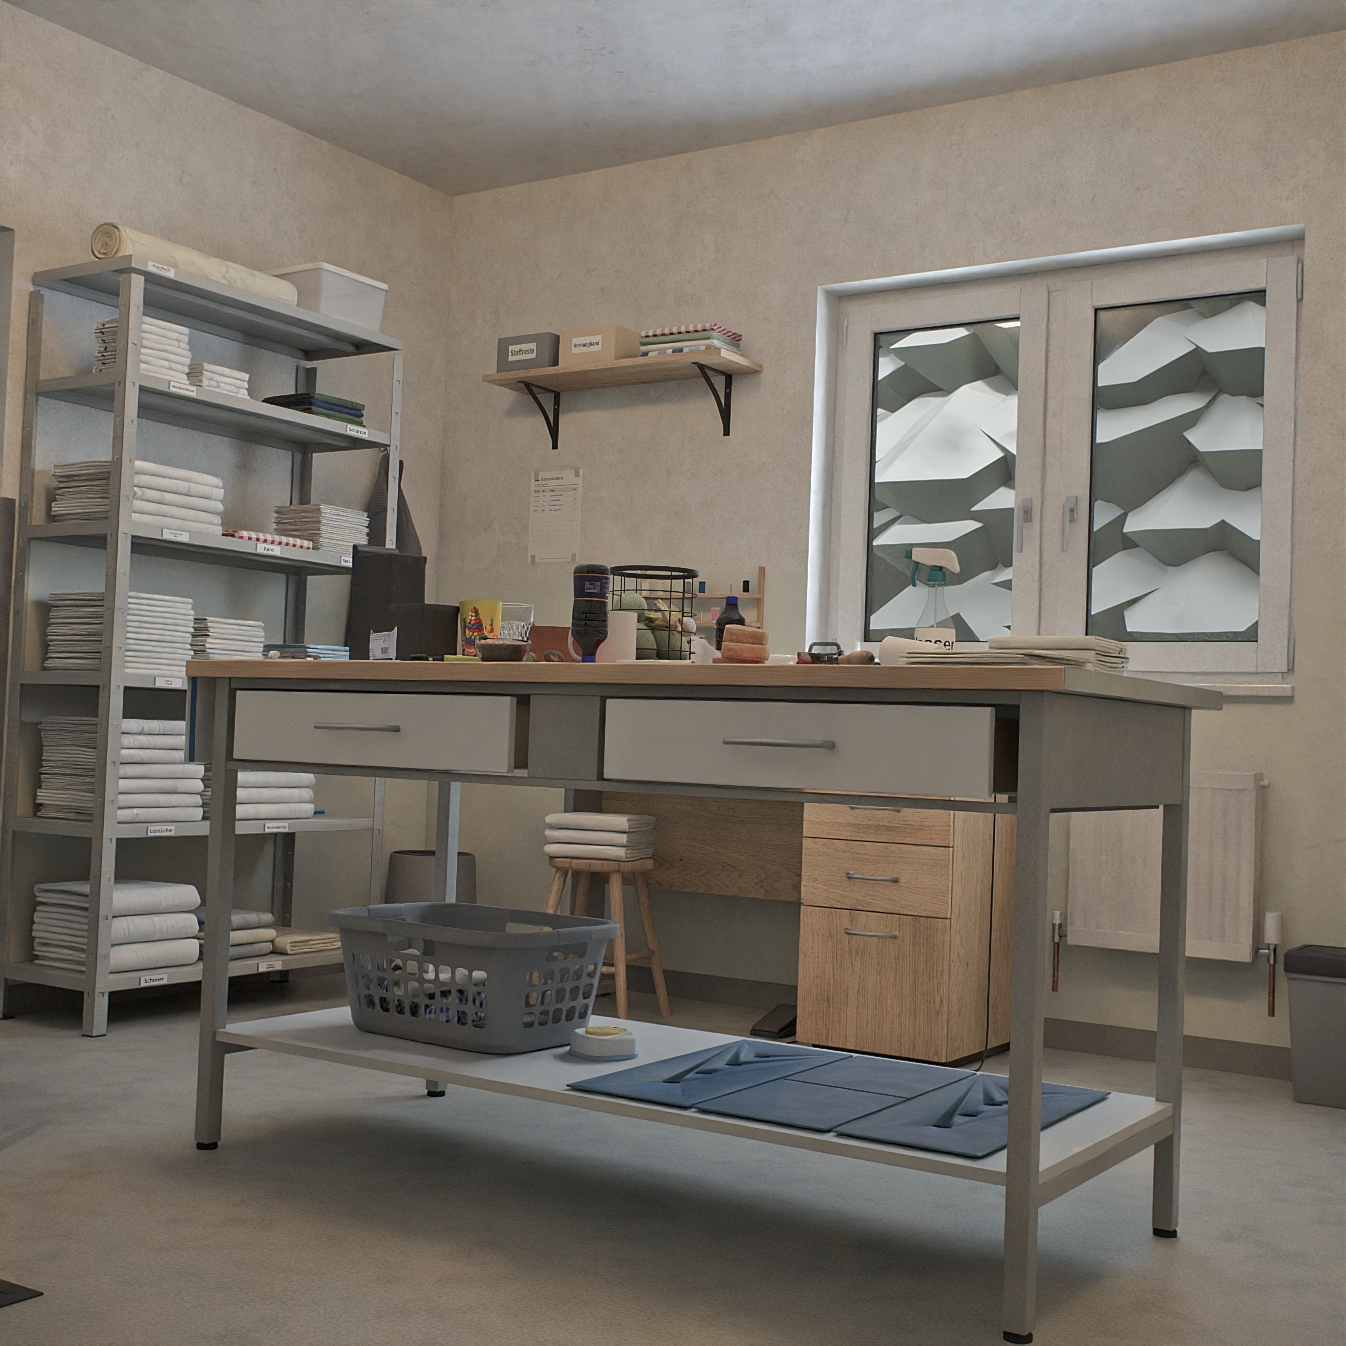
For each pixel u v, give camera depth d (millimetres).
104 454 4709
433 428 5837
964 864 4220
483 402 5785
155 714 4863
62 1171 2957
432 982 3058
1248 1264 2672
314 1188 2909
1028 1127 2281
